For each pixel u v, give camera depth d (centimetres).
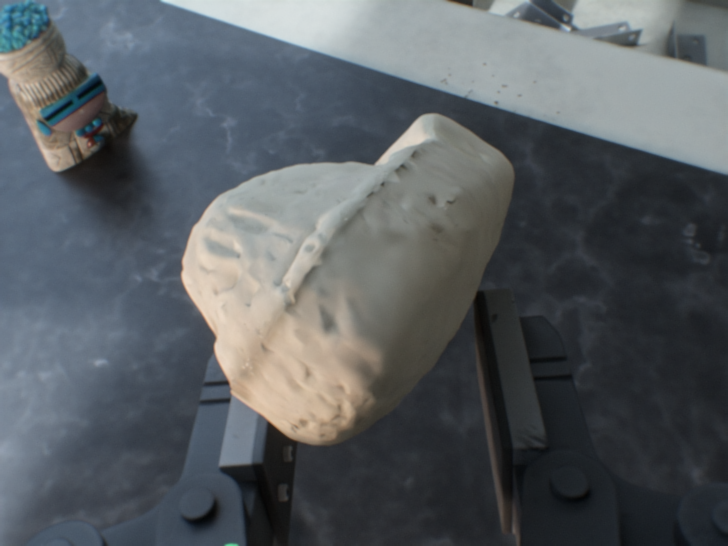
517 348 12.3
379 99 48.7
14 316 42.3
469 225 8.2
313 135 47.5
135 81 51.0
